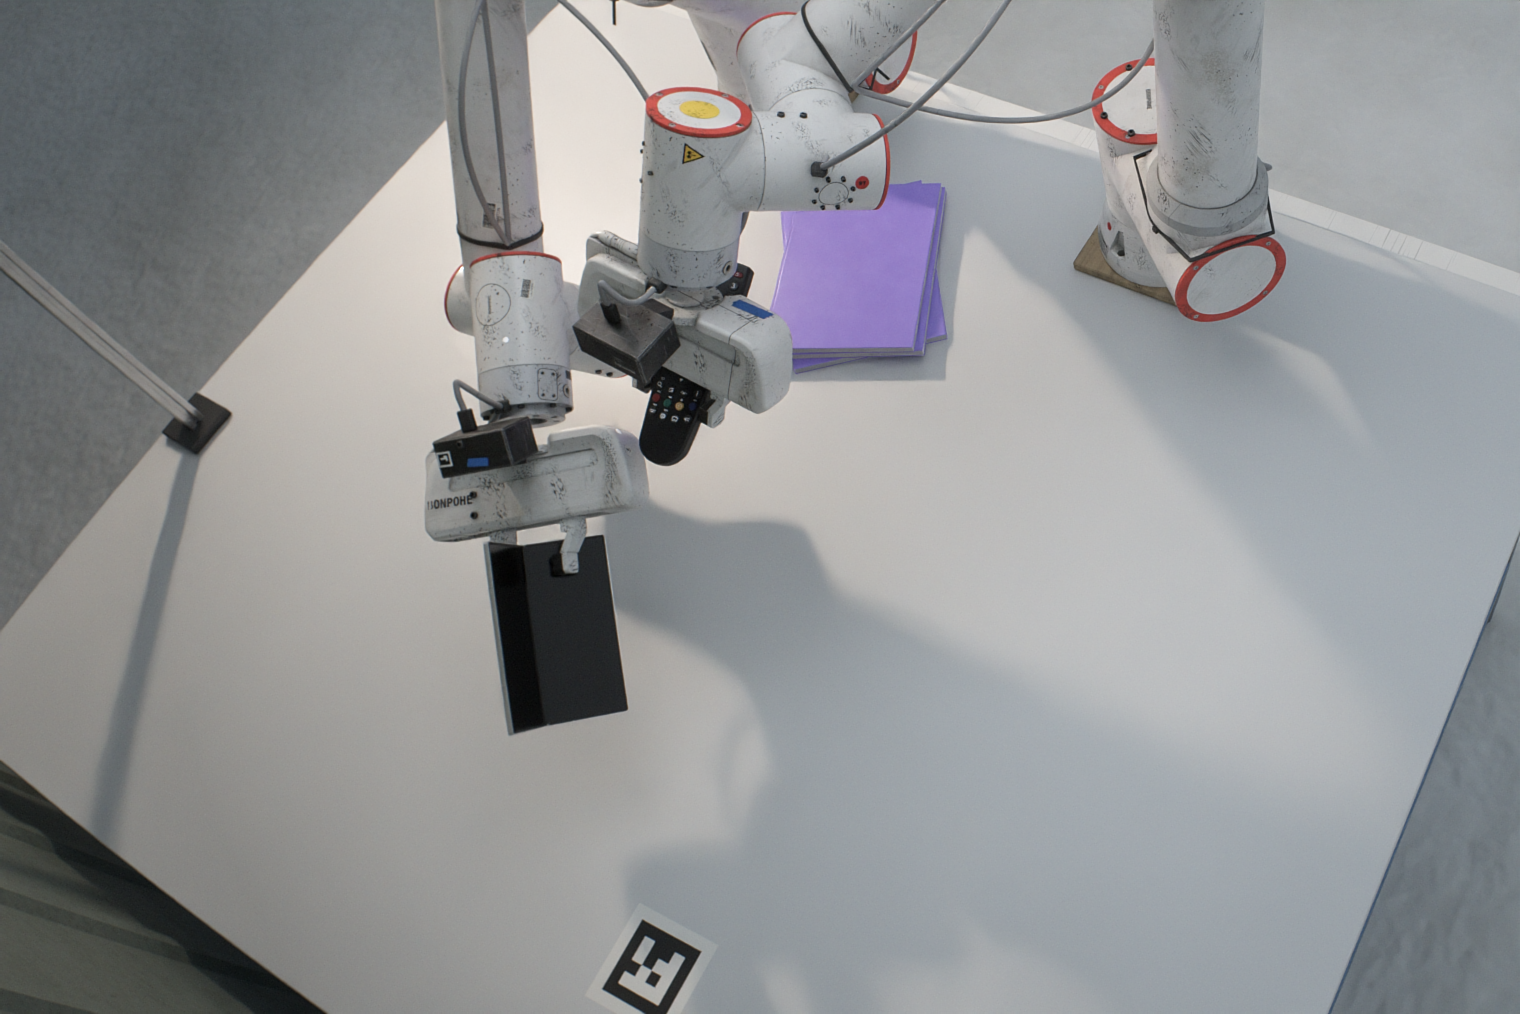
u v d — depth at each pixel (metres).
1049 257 1.527
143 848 1.201
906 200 1.541
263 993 1.246
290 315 1.525
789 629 1.304
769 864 1.188
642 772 1.234
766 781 1.227
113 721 1.268
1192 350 1.456
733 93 1.564
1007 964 1.140
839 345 1.440
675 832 1.204
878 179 1.082
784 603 1.318
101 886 1.234
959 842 1.195
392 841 1.203
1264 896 1.164
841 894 1.174
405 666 1.293
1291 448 1.391
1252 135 1.176
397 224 1.590
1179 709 1.253
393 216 1.597
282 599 1.334
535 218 1.248
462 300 1.261
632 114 1.668
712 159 0.997
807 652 1.291
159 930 1.221
